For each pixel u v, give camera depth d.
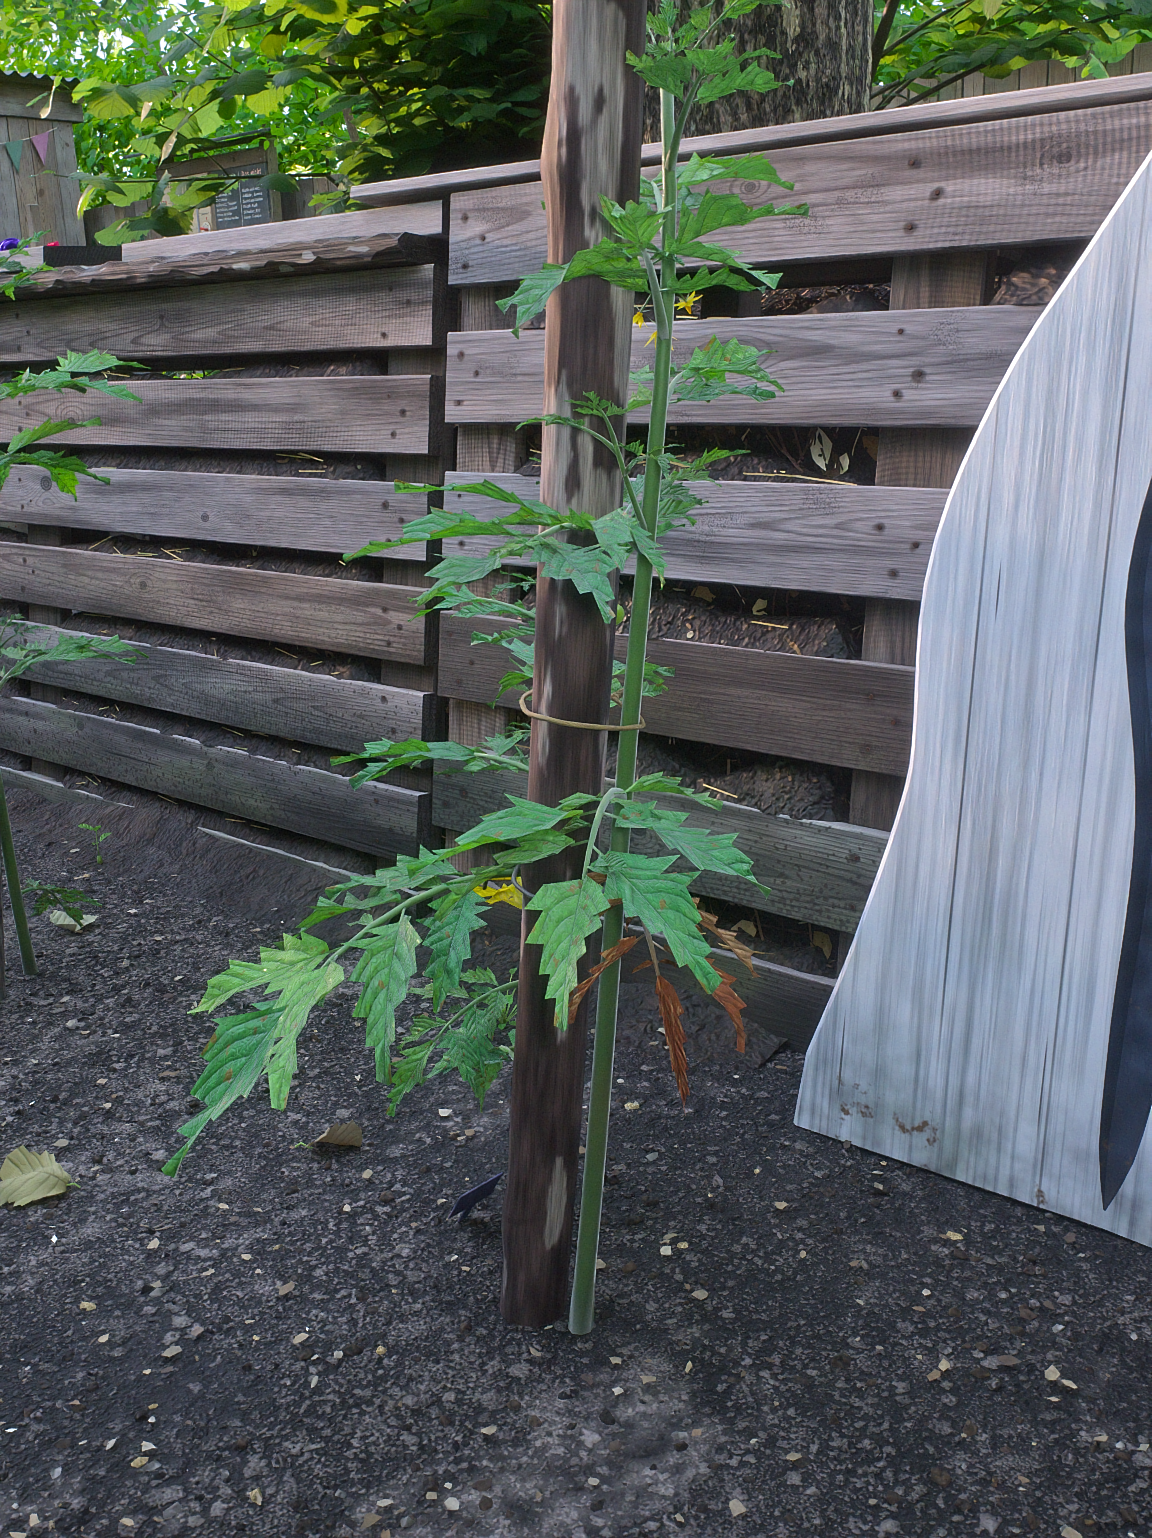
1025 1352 1.018
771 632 1.444
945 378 1.280
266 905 1.879
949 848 1.194
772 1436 0.948
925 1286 1.091
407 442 1.724
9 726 2.399
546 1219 1.031
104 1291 1.121
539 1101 0.994
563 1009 0.696
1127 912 1.110
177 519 2.036
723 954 1.499
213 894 1.933
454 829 1.739
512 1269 1.054
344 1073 1.451
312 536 1.853
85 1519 0.902
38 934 1.824
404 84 3.131
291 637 1.902
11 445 1.602
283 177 3.017
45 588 2.283
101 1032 1.554
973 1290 1.080
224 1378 1.022
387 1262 1.144
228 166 7.950
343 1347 1.047
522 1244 1.042
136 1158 1.311
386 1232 1.185
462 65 2.942
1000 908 1.172
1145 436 1.066
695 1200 1.213
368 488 1.776
